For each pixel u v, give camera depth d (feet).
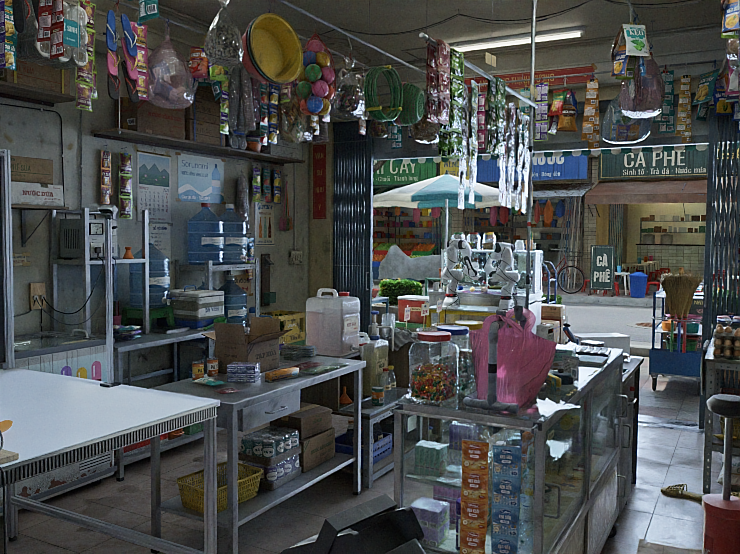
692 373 21.009
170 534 11.125
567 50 17.661
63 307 14.505
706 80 15.870
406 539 2.037
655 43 16.747
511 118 10.107
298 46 11.644
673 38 16.491
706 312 17.186
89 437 7.134
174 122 16.091
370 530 2.008
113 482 13.422
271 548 10.659
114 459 13.626
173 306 16.042
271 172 20.643
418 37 17.080
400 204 33.788
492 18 15.540
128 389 9.334
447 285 23.930
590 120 17.349
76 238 13.953
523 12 15.105
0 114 13.147
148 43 15.225
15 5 9.555
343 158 21.940
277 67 11.696
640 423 17.968
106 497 12.658
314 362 12.388
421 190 28.297
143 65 13.753
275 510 12.126
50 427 7.487
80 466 12.643
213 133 17.248
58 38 9.057
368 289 21.704
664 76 16.523
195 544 10.775
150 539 9.318
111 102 15.411
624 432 11.540
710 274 17.105
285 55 11.764
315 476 11.771
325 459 12.515
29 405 8.430
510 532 6.847
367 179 21.563
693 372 20.995
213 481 8.786
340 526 1.919
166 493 12.876
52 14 9.116
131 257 14.875
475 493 6.996
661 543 10.907
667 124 16.514
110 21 13.052
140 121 15.193
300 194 22.014
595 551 9.577
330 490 13.094
